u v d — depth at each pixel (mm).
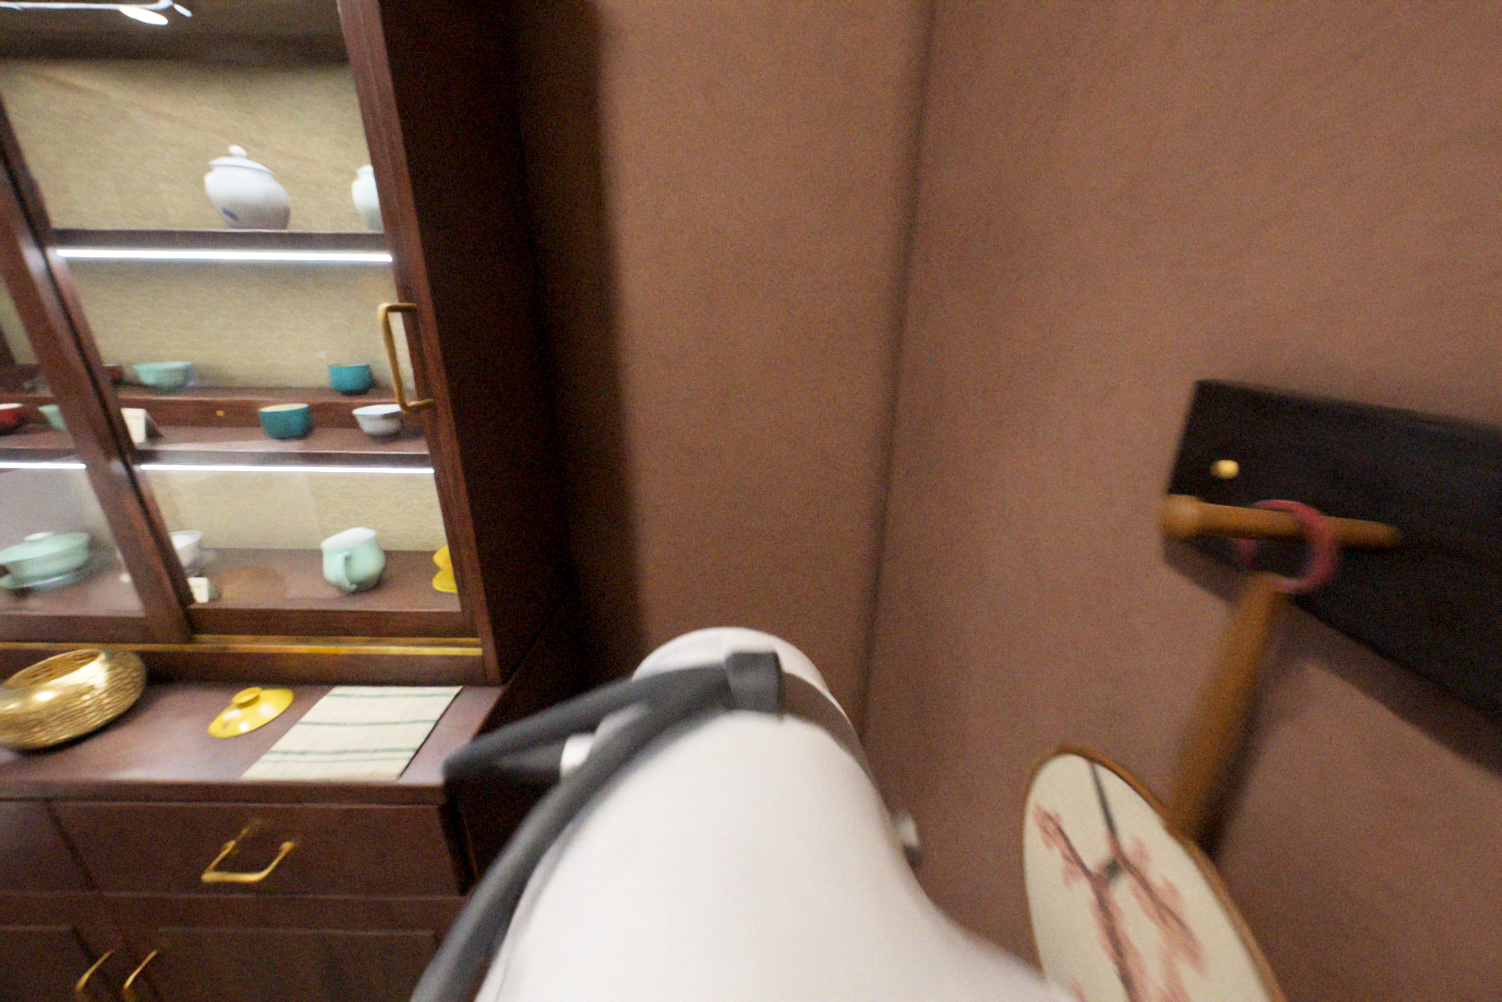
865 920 60
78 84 687
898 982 55
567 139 723
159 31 603
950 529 586
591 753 78
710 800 70
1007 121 460
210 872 541
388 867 578
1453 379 162
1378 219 183
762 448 865
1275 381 219
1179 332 269
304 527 892
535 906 66
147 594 639
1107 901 252
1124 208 311
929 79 677
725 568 937
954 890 563
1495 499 142
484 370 625
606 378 828
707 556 929
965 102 556
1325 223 200
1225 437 225
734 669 94
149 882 587
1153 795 224
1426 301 169
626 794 77
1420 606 158
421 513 883
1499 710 141
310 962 626
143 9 557
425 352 541
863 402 839
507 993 54
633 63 694
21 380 749
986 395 497
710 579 944
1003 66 469
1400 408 176
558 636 848
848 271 776
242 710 611
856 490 888
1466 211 160
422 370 571
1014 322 444
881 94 704
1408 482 161
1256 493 210
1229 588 239
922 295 697
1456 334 162
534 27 682
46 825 559
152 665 668
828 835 71
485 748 117
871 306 792
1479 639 145
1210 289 251
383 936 611
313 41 622
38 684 608
